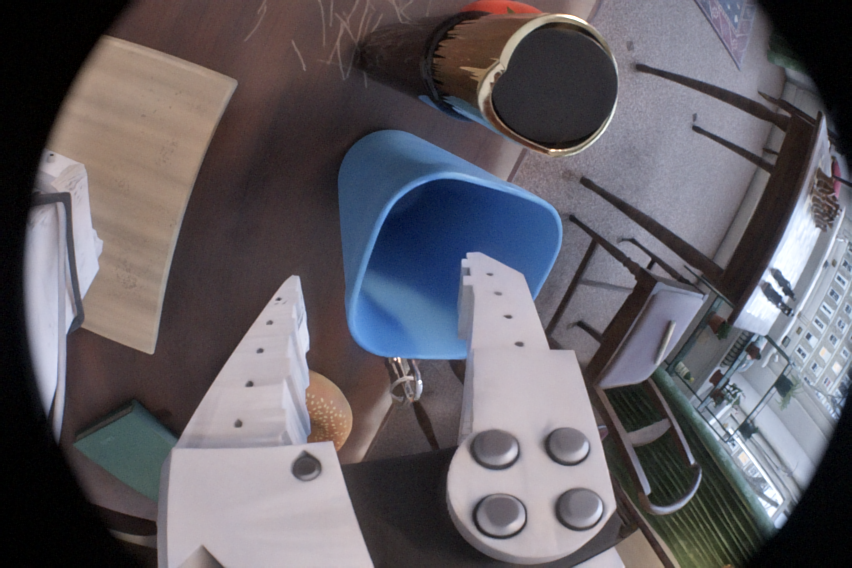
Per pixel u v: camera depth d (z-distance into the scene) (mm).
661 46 991
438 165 102
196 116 125
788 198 573
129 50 91
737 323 675
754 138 1474
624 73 1017
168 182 134
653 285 943
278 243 193
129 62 94
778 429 1536
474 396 54
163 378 206
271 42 134
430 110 183
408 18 150
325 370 255
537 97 63
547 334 1334
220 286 192
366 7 140
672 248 878
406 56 91
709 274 768
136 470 224
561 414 51
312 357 244
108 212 125
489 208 156
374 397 289
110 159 113
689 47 1022
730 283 709
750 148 1502
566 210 1253
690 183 1436
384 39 115
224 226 175
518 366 59
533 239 135
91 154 106
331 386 239
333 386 242
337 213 197
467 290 99
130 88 102
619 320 1049
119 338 160
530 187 1148
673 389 1594
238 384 64
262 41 132
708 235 1736
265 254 193
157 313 165
